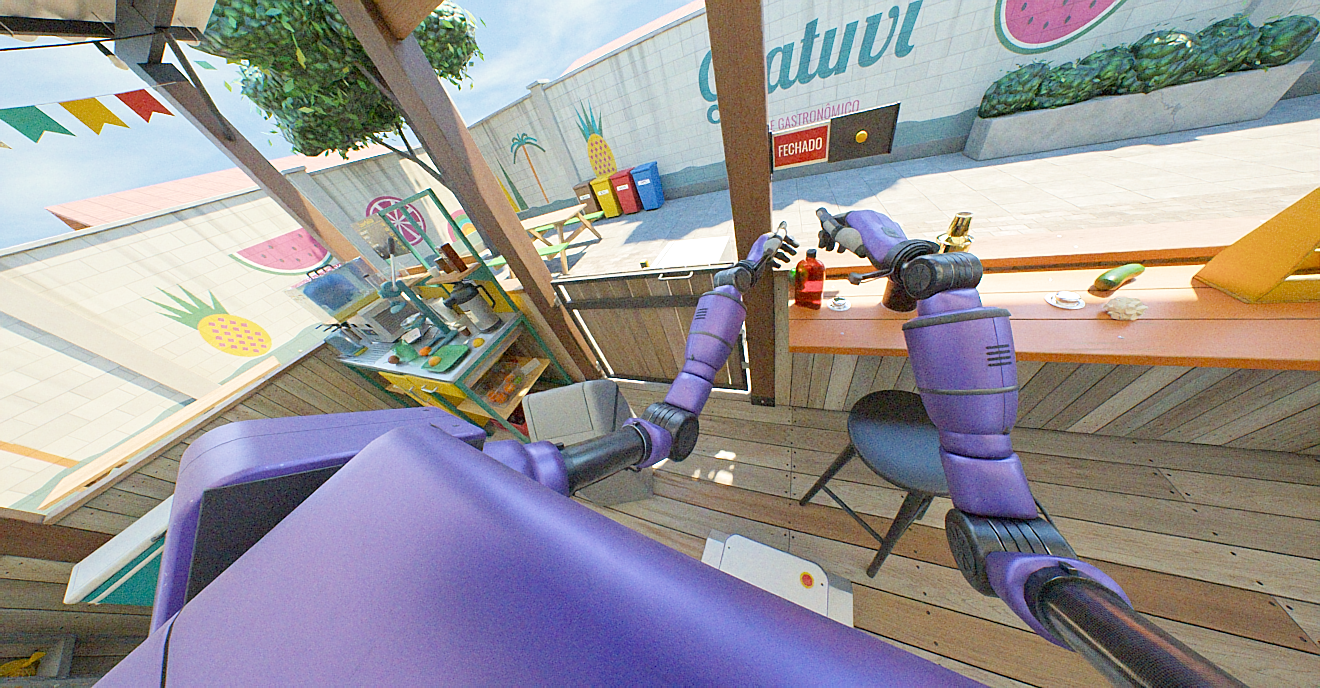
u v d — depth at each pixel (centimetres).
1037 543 33.9
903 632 90.0
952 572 97.2
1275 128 240.0
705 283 135.3
